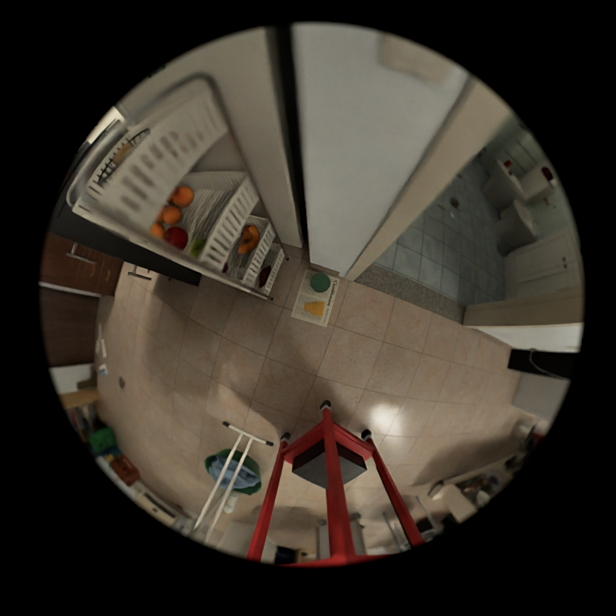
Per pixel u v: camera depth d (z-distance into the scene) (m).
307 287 0.919
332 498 0.210
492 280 0.910
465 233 0.975
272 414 0.810
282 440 0.704
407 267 0.932
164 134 0.095
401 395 0.812
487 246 0.959
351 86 0.093
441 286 0.911
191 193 0.385
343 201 0.339
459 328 0.863
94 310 0.877
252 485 0.614
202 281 0.940
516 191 0.650
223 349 0.874
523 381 0.664
